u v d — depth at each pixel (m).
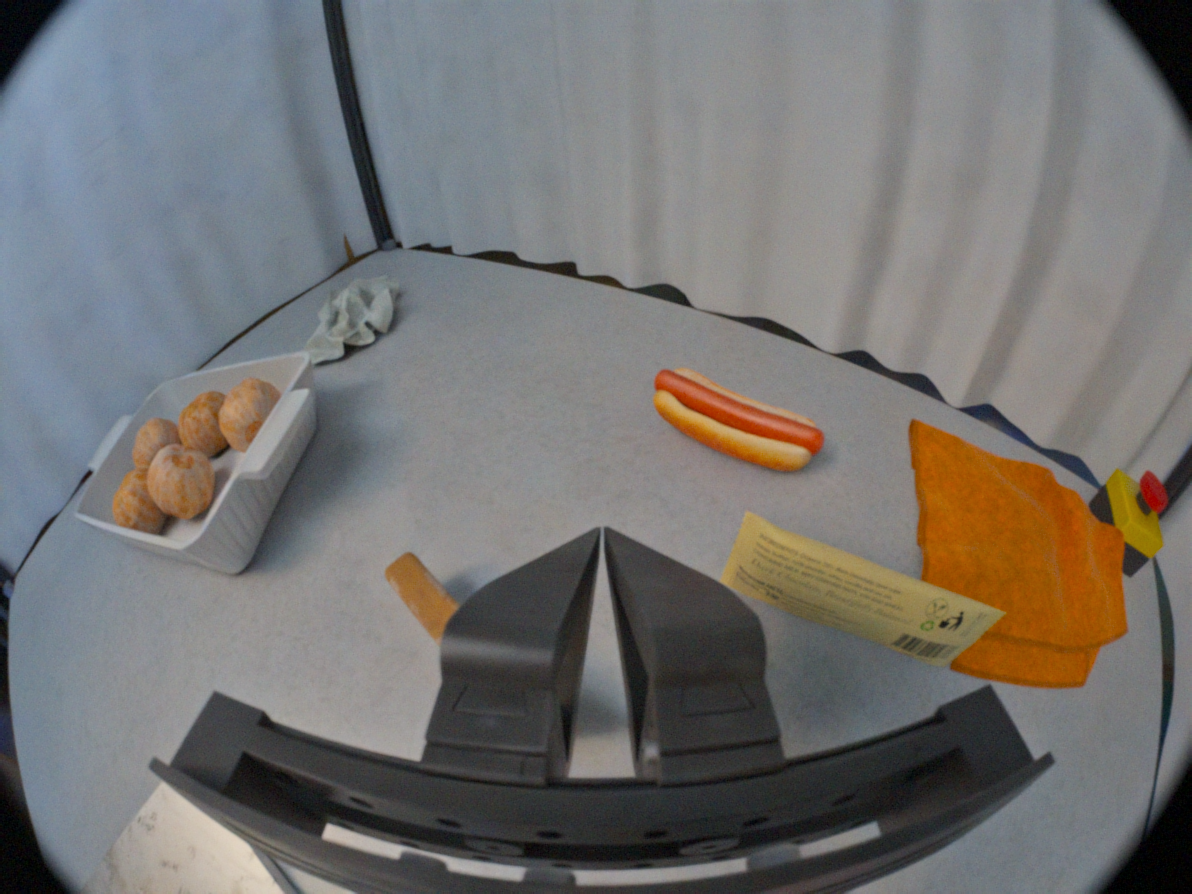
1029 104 0.127
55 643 0.180
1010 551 0.201
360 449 0.346
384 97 0.495
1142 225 0.096
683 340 0.414
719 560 0.254
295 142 0.488
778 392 0.354
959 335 0.300
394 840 0.057
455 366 0.414
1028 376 0.270
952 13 0.122
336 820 0.056
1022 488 0.245
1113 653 0.126
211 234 0.452
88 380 0.339
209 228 0.444
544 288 0.512
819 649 0.206
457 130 0.486
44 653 0.166
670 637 0.067
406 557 0.223
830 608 0.193
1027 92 0.122
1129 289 0.135
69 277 0.263
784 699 0.190
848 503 0.271
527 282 0.529
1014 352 0.277
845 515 0.264
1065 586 0.176
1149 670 0.093
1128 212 0.105
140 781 0.126
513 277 0.544
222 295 0.514
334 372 0.434
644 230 0.448
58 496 0.312
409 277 0.591
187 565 0.265
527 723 0.059
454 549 0.274
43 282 0.221
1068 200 0.157
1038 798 0.092
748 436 0.281
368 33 0.407
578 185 0.443
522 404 0.366
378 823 0.056
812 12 0.199
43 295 0.228
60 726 0.121
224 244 0.480
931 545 0.231
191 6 0.195
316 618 0.239
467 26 0.366
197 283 0.465
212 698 0.053
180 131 0.320
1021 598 0.179
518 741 0.056
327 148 0.554
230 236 0.484
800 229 0.349
